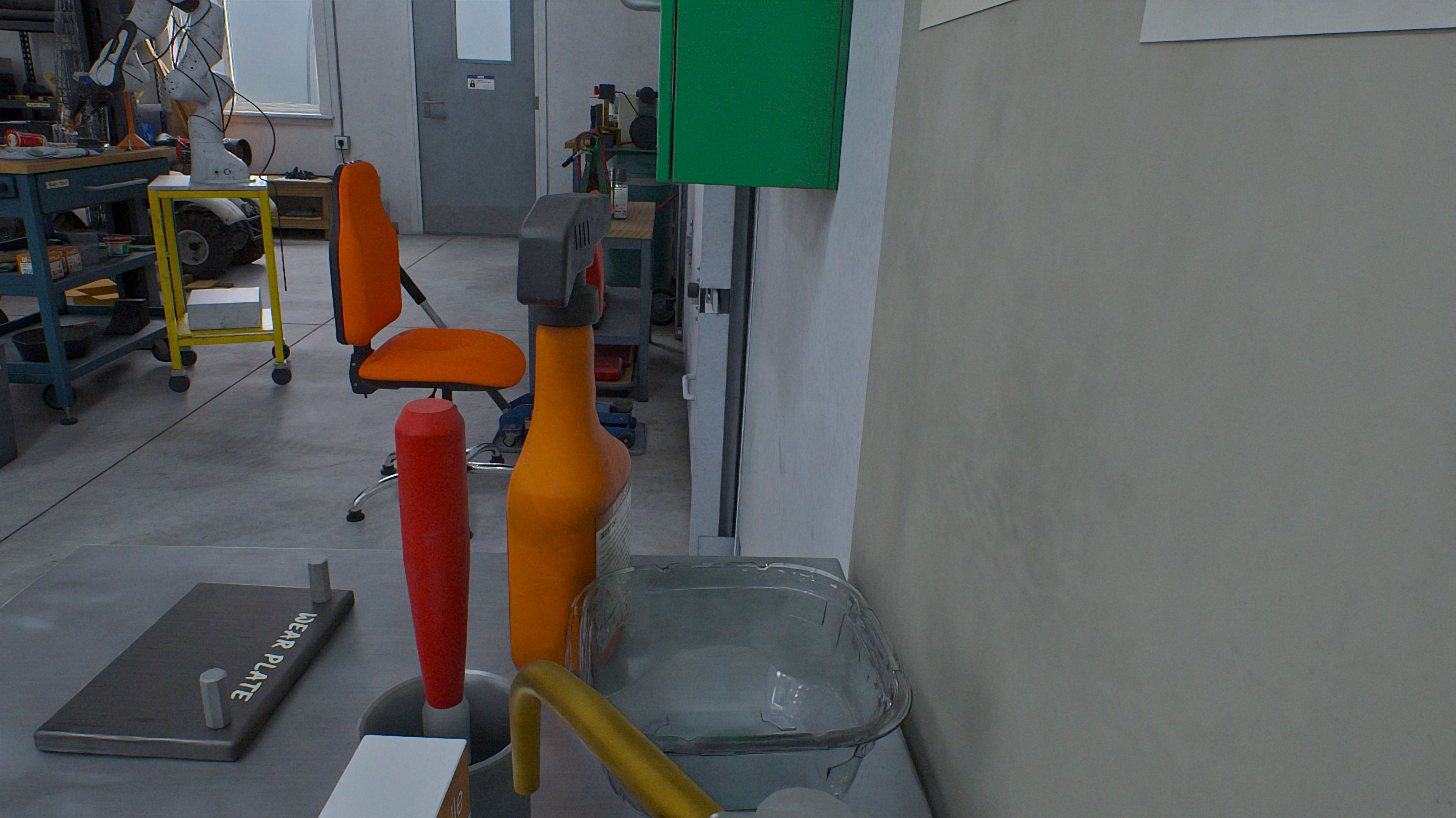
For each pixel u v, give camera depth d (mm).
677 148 831
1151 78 280
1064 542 331
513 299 5269
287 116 6997
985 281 420
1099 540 305
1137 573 280
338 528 2489
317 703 497
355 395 3544
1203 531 247
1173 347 264
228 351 4029
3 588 2124
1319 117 207
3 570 2200
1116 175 300
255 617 551
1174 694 259
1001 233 402
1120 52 300
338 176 2301
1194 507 252
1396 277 184
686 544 2493
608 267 4830
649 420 3425
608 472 510
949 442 466
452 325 4639
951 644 454
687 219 4258
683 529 2579
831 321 866
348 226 2310
